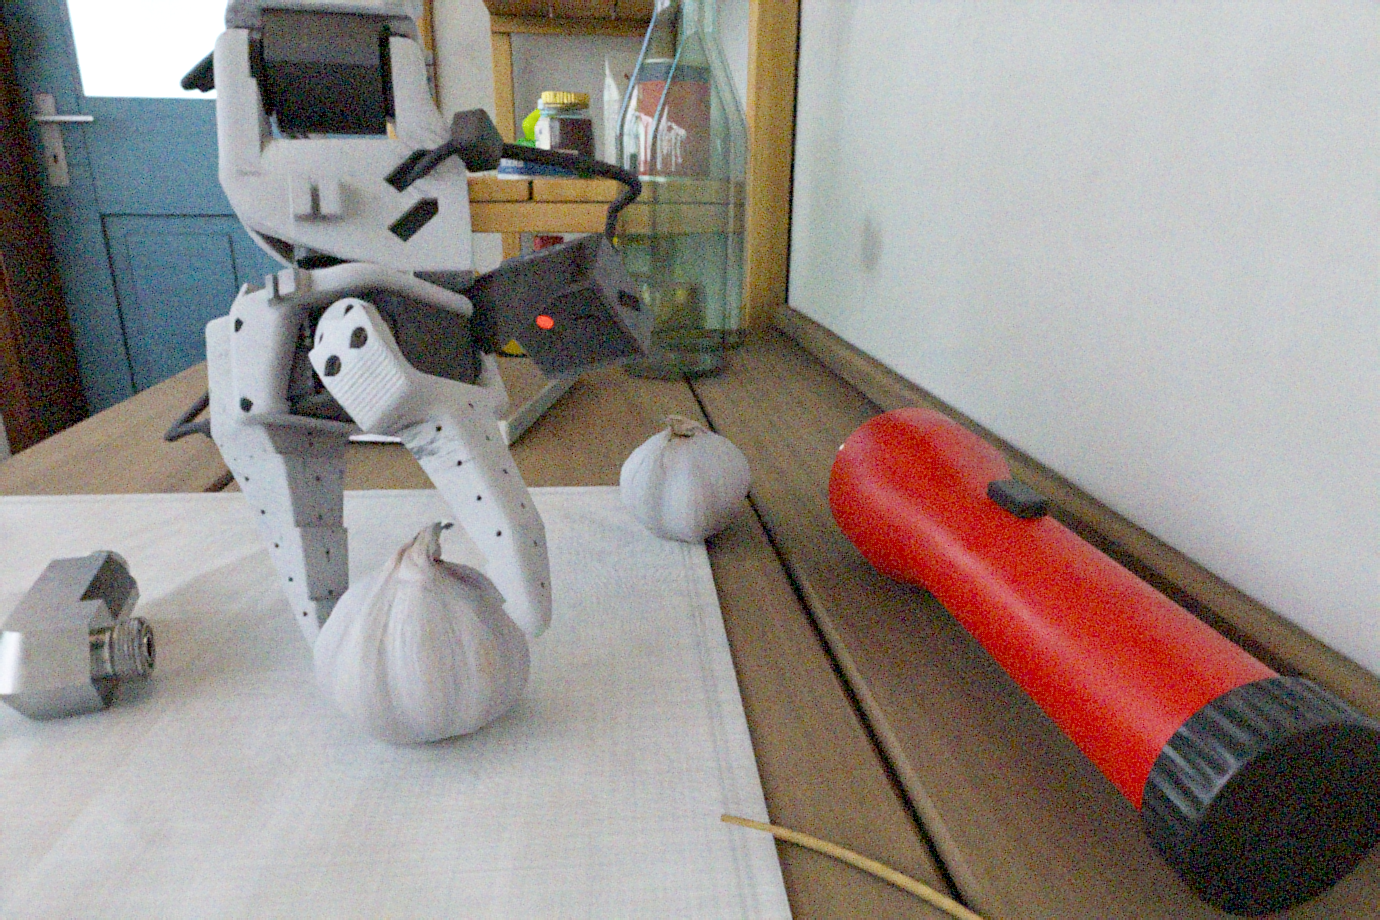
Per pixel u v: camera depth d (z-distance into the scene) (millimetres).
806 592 312
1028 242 394
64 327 1956
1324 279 237
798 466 441
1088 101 345
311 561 232
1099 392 343
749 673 257
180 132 1883
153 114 1866
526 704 238
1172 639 189
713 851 187
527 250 1893
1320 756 161
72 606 233
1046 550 231
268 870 181
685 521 326
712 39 1287
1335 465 235
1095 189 341
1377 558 224
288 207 227
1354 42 226
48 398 1909
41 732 224
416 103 244
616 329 299
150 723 228
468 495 211
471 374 239
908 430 299
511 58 1722
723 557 334
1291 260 248
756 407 552
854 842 192
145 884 177
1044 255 380
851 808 202
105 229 1932
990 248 431
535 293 264
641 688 246
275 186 228
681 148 861
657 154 866
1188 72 288
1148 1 307
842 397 579
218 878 178
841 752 222
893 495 285
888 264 574
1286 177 249
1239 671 177
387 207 234
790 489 409
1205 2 279
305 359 223
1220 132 274
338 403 224
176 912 170
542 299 267
